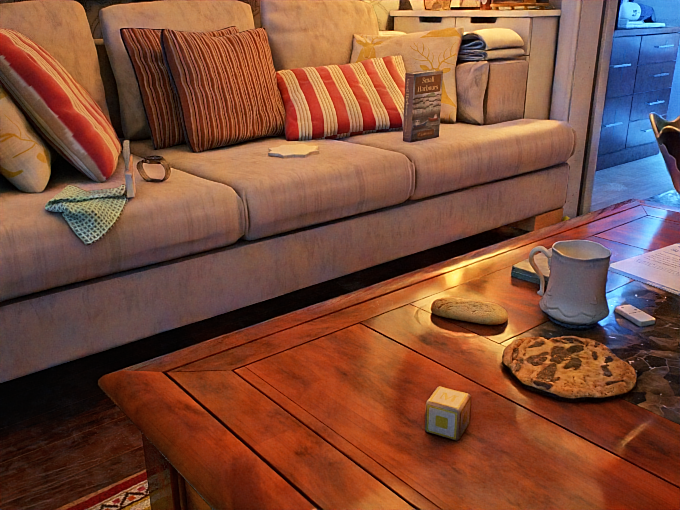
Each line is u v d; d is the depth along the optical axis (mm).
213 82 1904
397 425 655
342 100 2127
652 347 803
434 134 2050
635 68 3594
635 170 3641
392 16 2998
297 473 589
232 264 1594
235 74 1952
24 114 1536
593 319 839
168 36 1848
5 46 1452
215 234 1525
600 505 551
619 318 877
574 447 622
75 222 1319
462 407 625
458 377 739
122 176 1624
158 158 1529
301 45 2340
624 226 1238
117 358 1752
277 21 2309
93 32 2216
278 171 1661
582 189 2866
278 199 1609
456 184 2023
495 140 2094
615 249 1122
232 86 1940
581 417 667
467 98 2309
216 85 1909
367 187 1779
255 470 593
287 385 725
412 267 2347
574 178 2775
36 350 1352
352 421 662
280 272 1691
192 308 1556
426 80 1960
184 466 617
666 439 634
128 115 2021
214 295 1584
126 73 2017
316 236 1740
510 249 1126
